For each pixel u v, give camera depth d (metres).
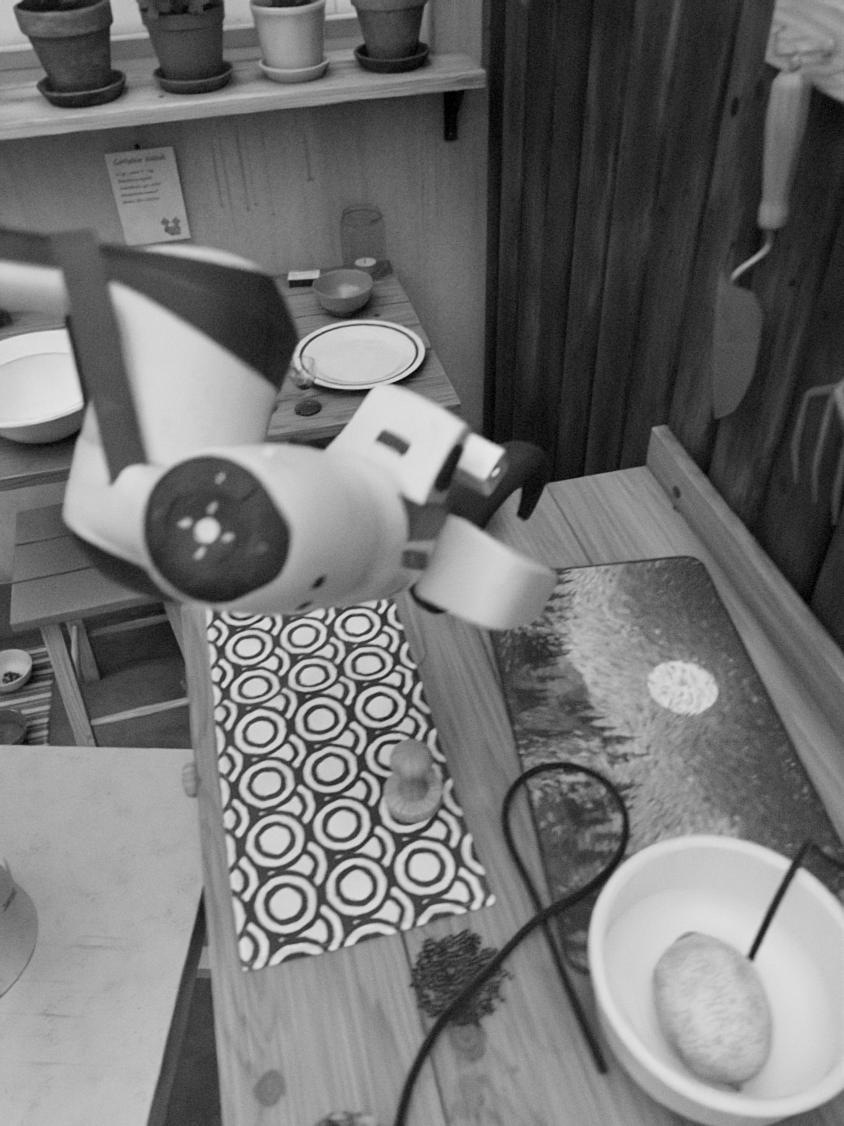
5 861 0.949
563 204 1.288
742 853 0.660
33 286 0.448
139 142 1.468
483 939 0.704
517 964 0.689
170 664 1.980
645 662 0.896
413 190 1.624
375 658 0.910
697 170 0.931
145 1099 0.788
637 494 1.086
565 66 1.191
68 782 1.023
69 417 1.245
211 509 0.421
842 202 0.742
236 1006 0.673
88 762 1.042
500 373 1.743
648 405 1.138
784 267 0.813
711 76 0.874
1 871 0.898
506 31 1.378
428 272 1.732
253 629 0.945
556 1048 0.646
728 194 0.877
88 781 1.024
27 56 1.416
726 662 0.892
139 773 1.029
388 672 0.894
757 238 0.865
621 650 0.908
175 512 0.425
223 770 0.820
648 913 0.704
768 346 0.861
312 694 0.873
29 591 1.519
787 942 0.681
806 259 0.786
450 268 1.737
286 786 0.806
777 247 0.817
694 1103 0.575
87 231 0.460
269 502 0.419
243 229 1.597
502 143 1.500
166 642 2.027
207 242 1.596
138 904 0.917
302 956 0.697
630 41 1.033
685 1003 0.602
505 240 1.565
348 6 1.504
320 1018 0.665
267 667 0.907
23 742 1.839
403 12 1.350
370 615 0.954
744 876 0.678
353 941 0.704
